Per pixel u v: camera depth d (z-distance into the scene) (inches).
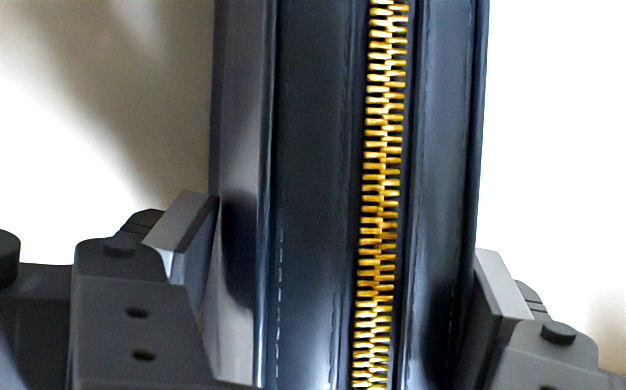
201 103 7.05
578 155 7.93
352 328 5.15
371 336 5.08
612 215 8.11
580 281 8.13
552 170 7.88
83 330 3.03
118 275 4.12
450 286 5.28
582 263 8.11
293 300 5.03
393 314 5.20
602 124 7.94
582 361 4.14
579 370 3.52
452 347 5.43
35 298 4.12
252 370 5.12
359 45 4.91
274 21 4.82
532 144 7.80
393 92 4.91
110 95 6.87
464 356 5.19
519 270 7.95
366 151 4.93
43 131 6.79
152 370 2.85
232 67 5.83
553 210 7.95
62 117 6.81
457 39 5.01
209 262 6.22
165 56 6.93
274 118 4.96
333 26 4.79
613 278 8.22
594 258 8.13
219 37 6.60
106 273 4.11
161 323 3.23
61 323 4.20
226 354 6.09
